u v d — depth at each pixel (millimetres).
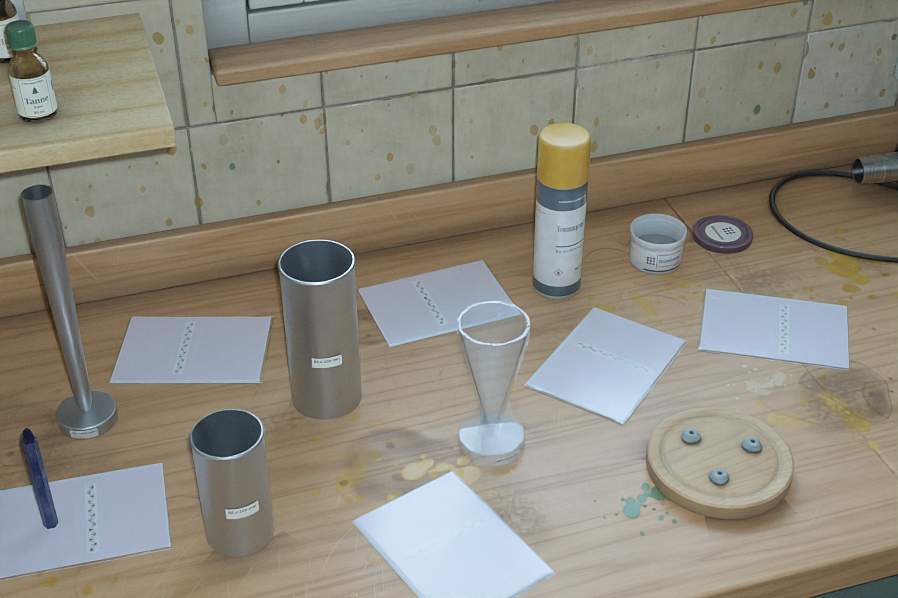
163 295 1506
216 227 1493
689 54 1580
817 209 1647
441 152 1552
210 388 1375
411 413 1343
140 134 1128
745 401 1356
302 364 1298
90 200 1447
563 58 1528
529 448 1300
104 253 1463
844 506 1237
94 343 1436
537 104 1554
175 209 1486
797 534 1208
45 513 1203
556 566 1178
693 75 1601
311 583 1163
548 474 1271
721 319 1464
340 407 1331
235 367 1399
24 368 1402
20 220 1436
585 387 1371
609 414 1338
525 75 1528
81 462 1287
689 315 1473
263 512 1176
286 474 1272
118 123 1138
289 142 1481
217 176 1478
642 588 1157
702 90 1617
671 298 1499
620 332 1446
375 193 1557
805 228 1613
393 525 1216
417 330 1450
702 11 1514
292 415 1341
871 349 1424
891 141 1730
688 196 1673
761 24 1587
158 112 1154
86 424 1310
